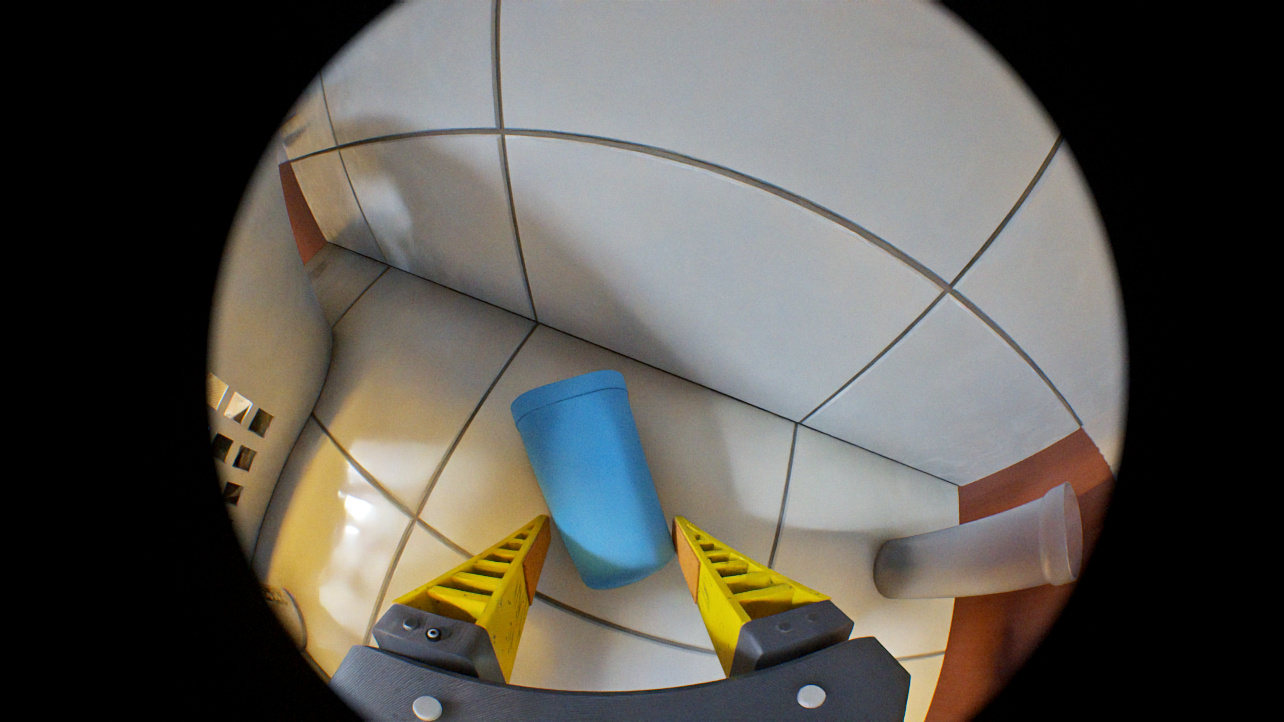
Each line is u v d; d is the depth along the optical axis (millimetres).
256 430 94
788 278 131
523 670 109
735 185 105
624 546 118
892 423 182
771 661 51
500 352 214
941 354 124
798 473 203
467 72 78
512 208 147
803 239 113
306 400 137
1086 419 83
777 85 68
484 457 172
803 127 77
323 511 116
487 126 104
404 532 133
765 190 104
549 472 127
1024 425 124
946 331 113
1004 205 58
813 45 52
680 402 218
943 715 246
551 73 80
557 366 216
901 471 217
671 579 155
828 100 66
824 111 70
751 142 89
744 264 133
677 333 188
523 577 87
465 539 143
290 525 96
